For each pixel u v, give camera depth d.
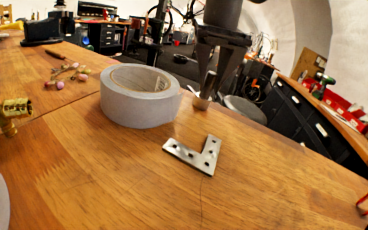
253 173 0.117
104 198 0.083
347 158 0.217
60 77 0.229
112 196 0.086
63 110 0.157
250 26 6.073
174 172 0.115
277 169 0.121
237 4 0.139
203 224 0.073
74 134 0.130
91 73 0.268
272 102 1.317
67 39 2.255
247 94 2.504
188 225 0.072
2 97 0.141
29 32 0.365
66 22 0.480
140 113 0.146
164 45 6.240
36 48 0.371
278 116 1.061
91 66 0.301
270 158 0.138
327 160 0.126
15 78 0.192
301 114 0.706
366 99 0.343
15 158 0.083
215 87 0.208
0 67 0.214
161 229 0.069
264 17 3.285
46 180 0.080
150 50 1.849
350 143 0.218
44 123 0.130
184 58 3.762
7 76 0.191
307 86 1.077
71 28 0.511
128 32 3.633
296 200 0.079
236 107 0.687
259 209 0.079
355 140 0.198
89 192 0.084
